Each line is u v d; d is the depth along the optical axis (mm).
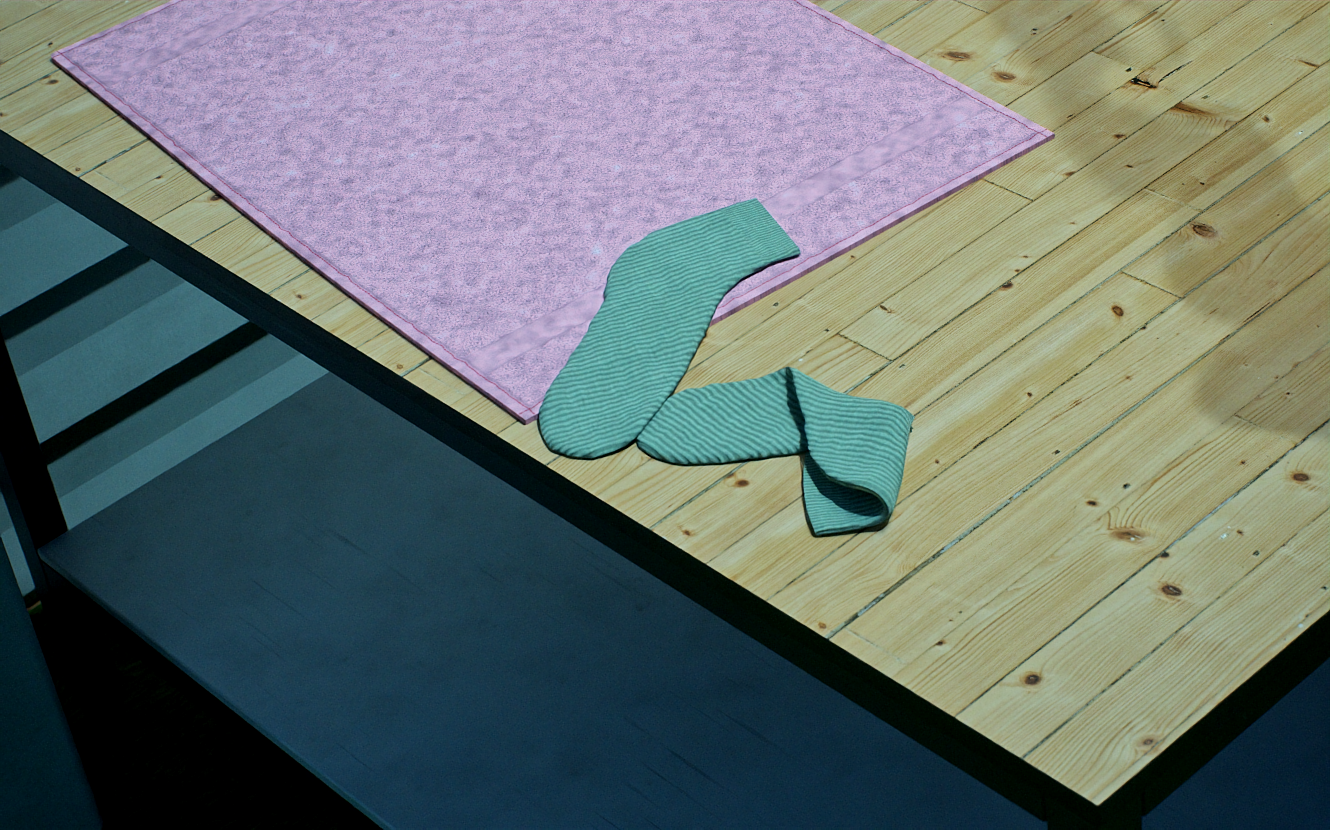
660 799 2087
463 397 1631
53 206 2548
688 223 1731
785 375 1594
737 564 1484
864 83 1846
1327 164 1713
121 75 1975
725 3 1952
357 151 1855
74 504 2703
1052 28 1880
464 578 2316
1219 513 1470
